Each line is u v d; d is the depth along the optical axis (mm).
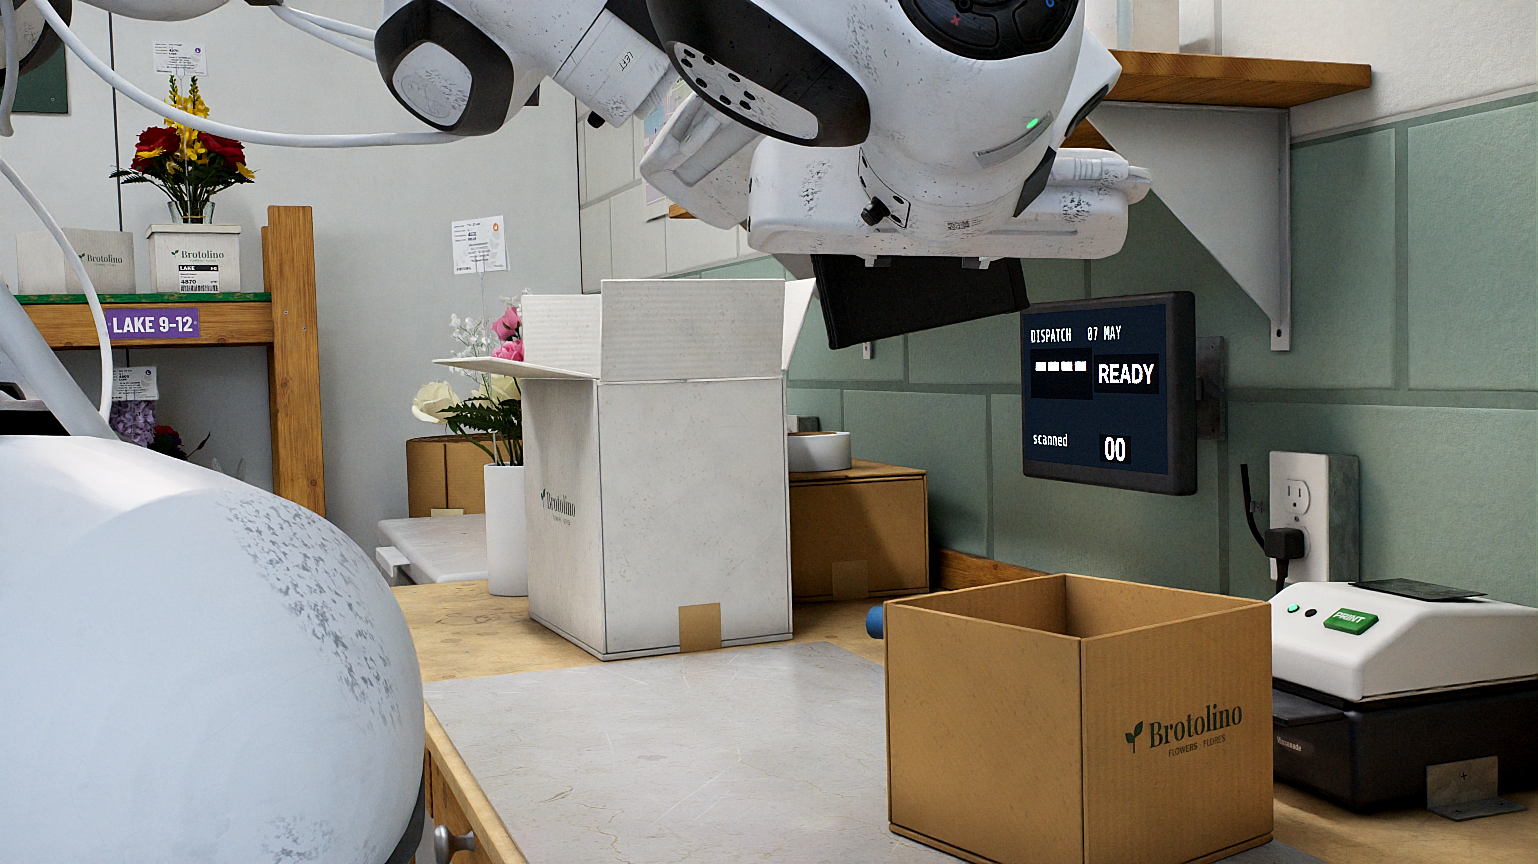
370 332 3562
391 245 3572
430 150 3597
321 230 3511
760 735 1168
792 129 599
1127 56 1093
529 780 1060
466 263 1915
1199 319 1405
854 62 552
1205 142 1253
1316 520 1209
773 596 1563
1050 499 1675
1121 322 1310
